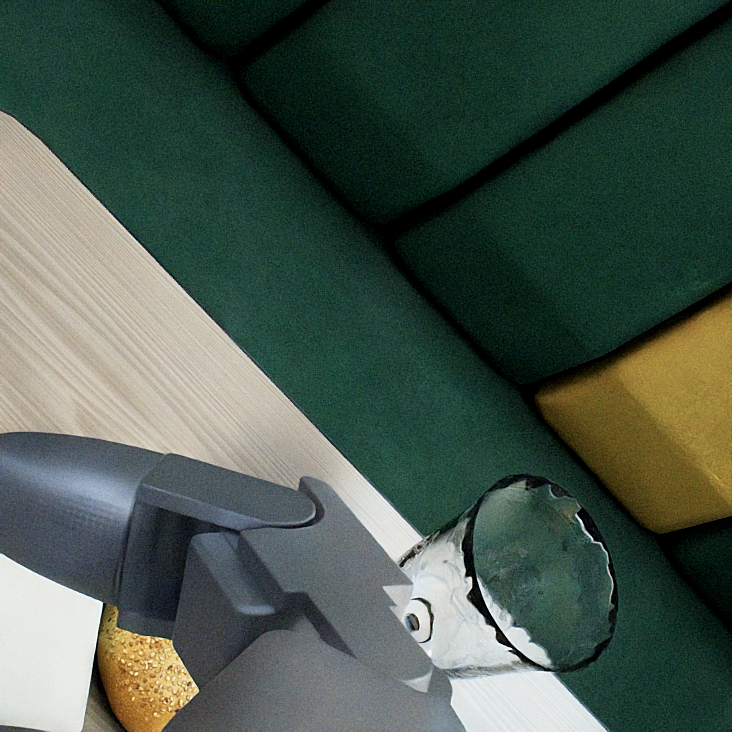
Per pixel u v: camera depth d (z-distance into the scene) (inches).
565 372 55.63
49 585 27.97
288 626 10.68
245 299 50.50
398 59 49.64
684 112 48.07
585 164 49.79
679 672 57.02
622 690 54.90
